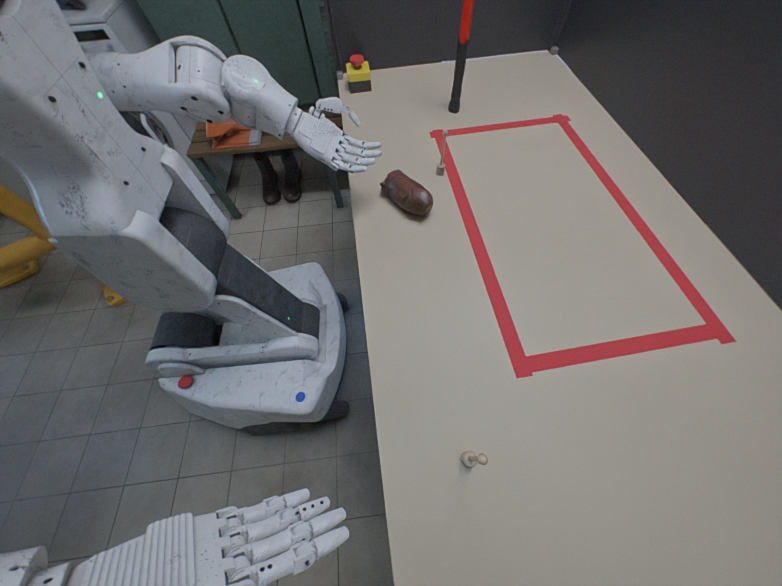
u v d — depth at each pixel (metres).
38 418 1.216
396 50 0.950
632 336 0.515
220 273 0.614
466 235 0.635
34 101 0.293
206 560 0.204
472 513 0.402
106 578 0.181
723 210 0.595
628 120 0.773
